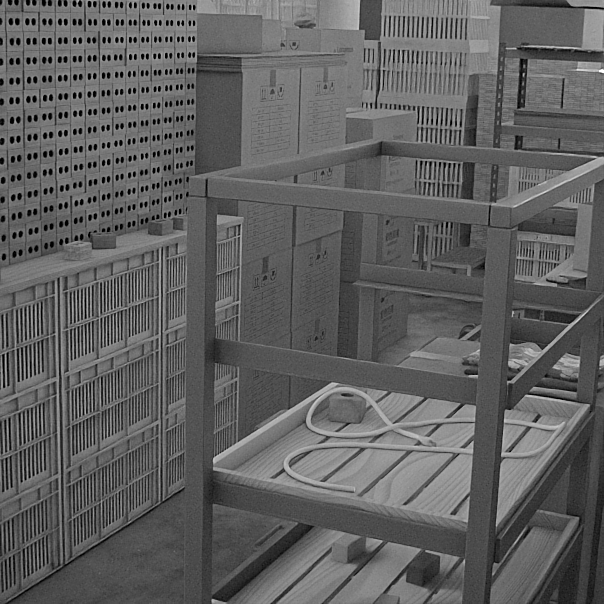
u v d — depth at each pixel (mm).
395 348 5841
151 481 3832
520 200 1416
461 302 6837
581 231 3678
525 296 1997
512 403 1445
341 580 1830
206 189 1529
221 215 4184
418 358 2597
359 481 1691
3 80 3151
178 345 3915
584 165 1798
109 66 3585
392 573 1858
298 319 4795
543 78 7382
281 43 6342
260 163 1689
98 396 3491
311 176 4719
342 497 1569
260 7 6907
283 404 4747
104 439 3552
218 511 3859
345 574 1850
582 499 2025
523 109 6760
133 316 3618
